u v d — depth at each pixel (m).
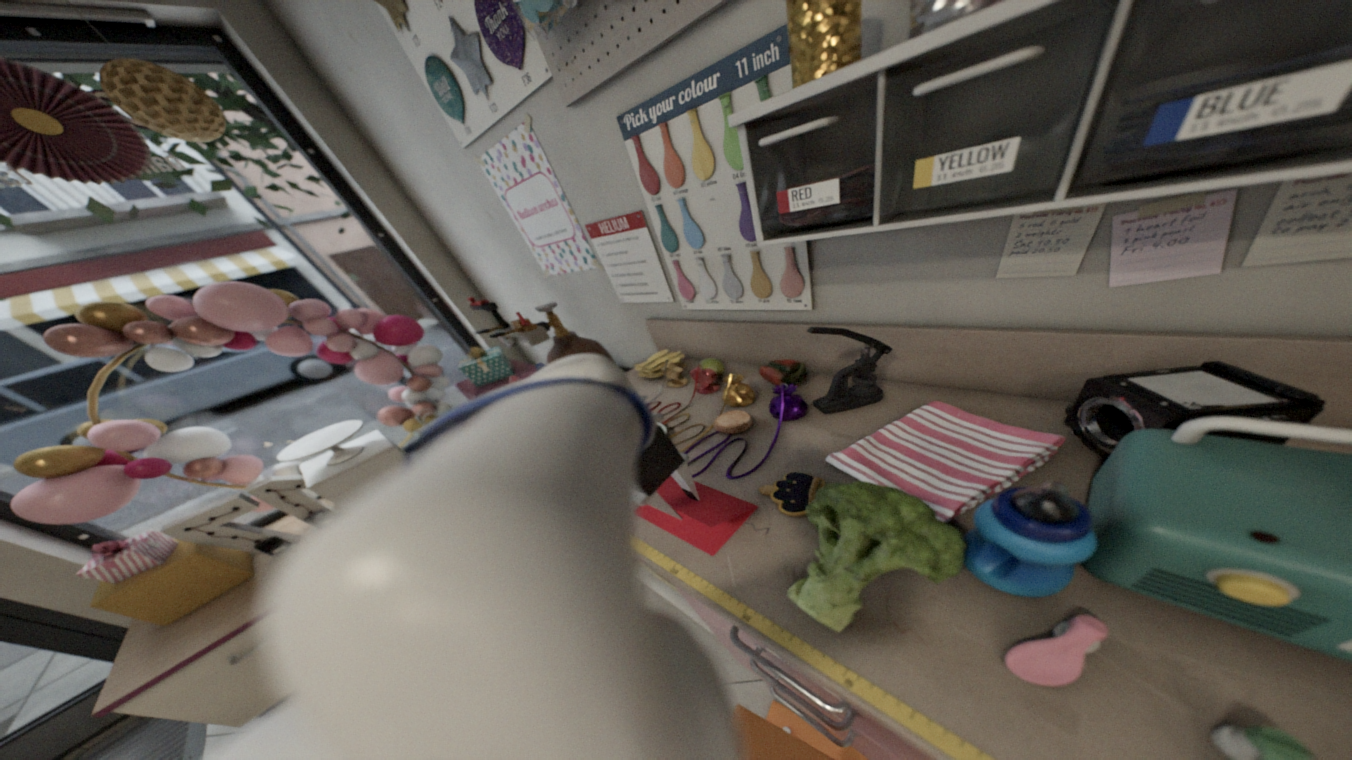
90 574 1.025
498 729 0.063
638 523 0.529
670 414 0.781
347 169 1.290
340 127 1.250
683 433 0.707
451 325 1.744
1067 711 0.270
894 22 0.403
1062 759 0.251
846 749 0.819
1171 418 0.359
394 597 0.062
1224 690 0.261
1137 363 0.468
